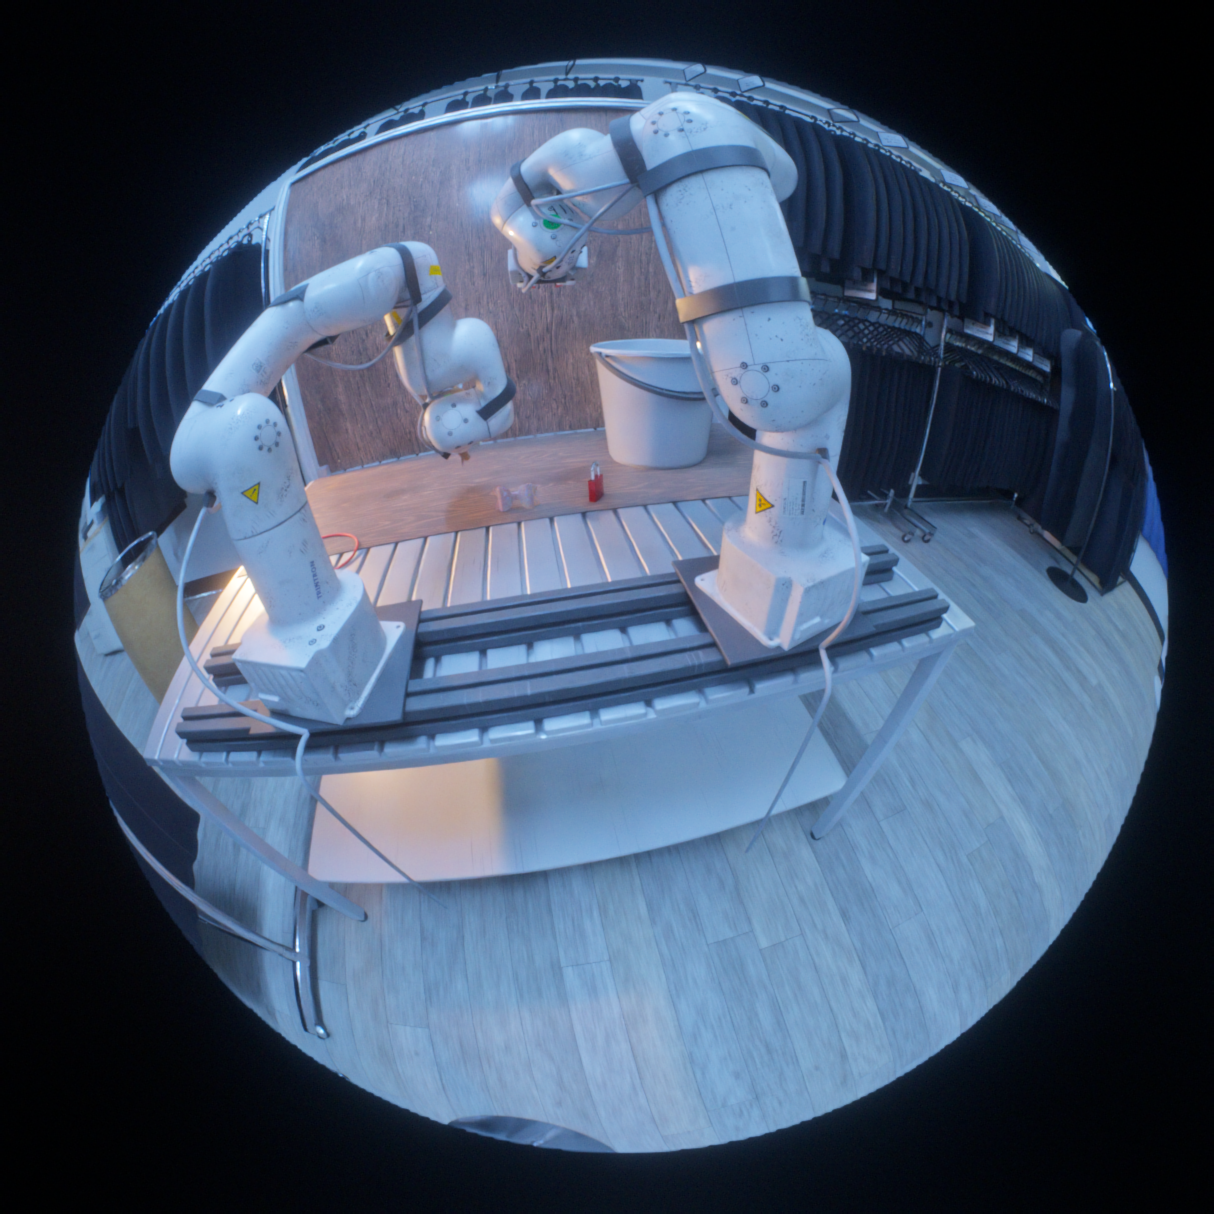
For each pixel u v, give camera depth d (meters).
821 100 0.676
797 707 1.001
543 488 0.826
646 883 0.892
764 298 0.210
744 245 0.198
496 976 0.706
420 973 0.687
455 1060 0.519
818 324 1.597
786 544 0.400
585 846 0.759
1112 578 1.563
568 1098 0.468
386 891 0.838
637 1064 0.548
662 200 0.208
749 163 0.164
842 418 0.334
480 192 0.696
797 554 0.402
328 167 0.475
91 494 0.923
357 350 0.862
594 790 0.855
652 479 0.846
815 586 0.373
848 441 1.707
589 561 0.625
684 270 0.232
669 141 0.170
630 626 0.516
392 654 0.417
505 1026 0.612
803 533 0.391
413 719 0.377
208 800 0.419
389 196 0.631
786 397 0.247
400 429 1.019
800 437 0.339
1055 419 1.782
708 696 0.431
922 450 1.924
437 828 0.775
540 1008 0.654
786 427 0.270
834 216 0.977
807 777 0.851
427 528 0.720
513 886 0.883
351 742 0.380
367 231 0.676
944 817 0.923
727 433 1.097
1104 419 1.087
